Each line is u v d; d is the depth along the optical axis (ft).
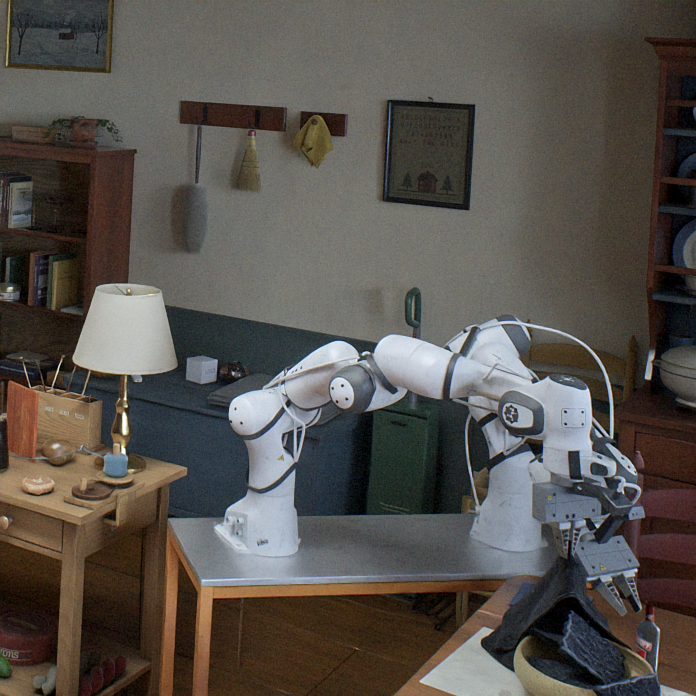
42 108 19.106
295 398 9.508
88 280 17.450
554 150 14.827
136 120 18.146
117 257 17.952
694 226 13.857
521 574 9.666
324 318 16.493
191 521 10.401
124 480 10.982
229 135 17.286
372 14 16.106
